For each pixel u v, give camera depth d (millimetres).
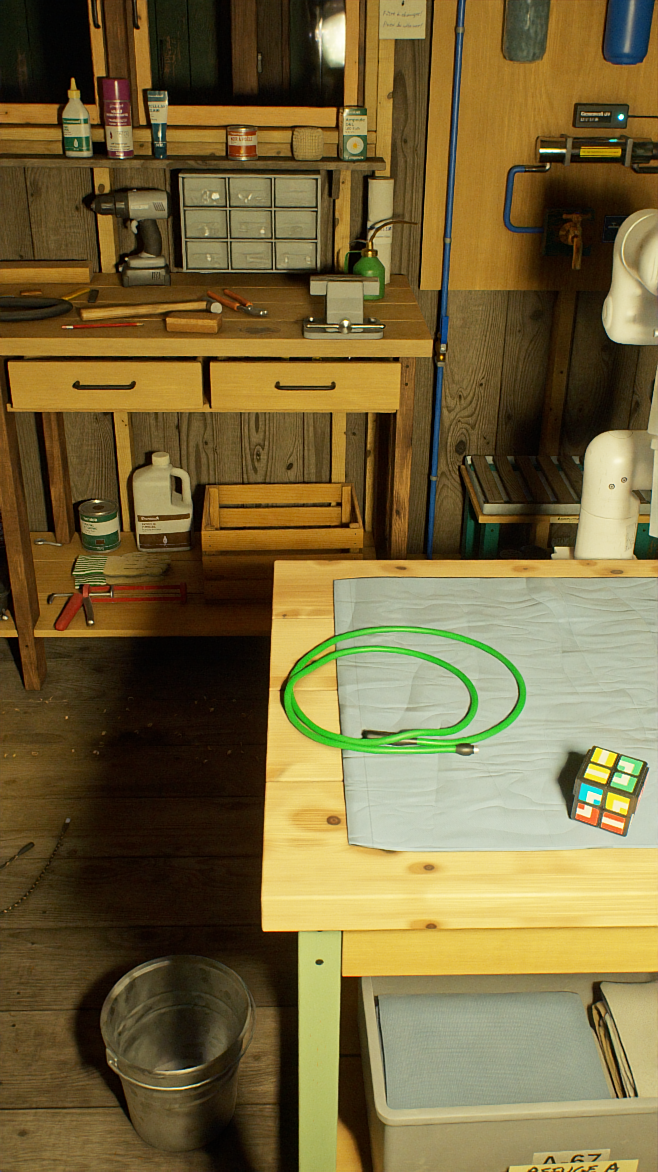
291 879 911
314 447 3213
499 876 918
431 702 1144
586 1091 1437
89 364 2351
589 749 983
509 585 1379
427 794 1009
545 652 1236
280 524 3026
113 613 2757
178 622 2721
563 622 1291
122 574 2914
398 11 2621
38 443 3181
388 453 3014
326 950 967
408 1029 1515
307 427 3184
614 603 1342
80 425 3160
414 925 911
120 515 3294
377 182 2688
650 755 1060
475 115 2734
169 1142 1634
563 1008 1547
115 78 2630
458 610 1320
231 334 2351
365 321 2409
